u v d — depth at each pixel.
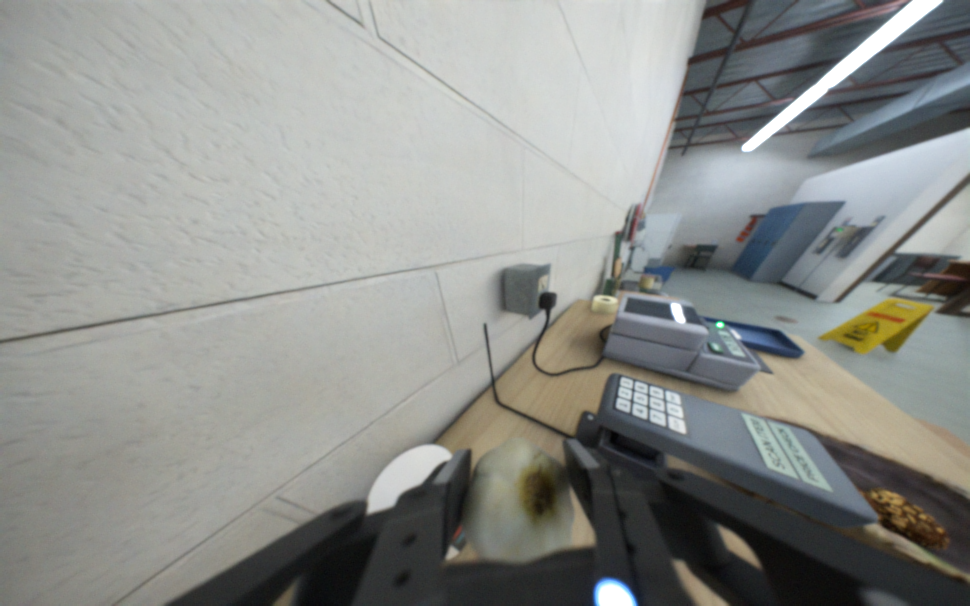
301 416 0.164
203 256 0.106
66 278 0.081
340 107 0.131
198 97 0.092
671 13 0.849
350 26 0.124
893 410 0.362
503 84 0.234
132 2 0.077
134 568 0.117
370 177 0.155
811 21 2.093
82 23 0.072
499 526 0.069
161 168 0.090
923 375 1.525
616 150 0.762
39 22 0.067
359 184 0.151
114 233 0.086
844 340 1.875
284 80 0.110
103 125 0.079
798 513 0.208
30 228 0.074
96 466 0.098
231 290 0.116
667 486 0.060
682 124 4.140
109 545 0.108
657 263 3.793
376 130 0.149
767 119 3.905
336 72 0.125
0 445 0.080
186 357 0.110
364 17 0.128
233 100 0.100
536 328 0.598
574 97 0.379
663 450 0.179
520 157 0.299
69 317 0.084
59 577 0.099
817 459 0.155
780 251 3.778
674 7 0.863
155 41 0.082
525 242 0.388
